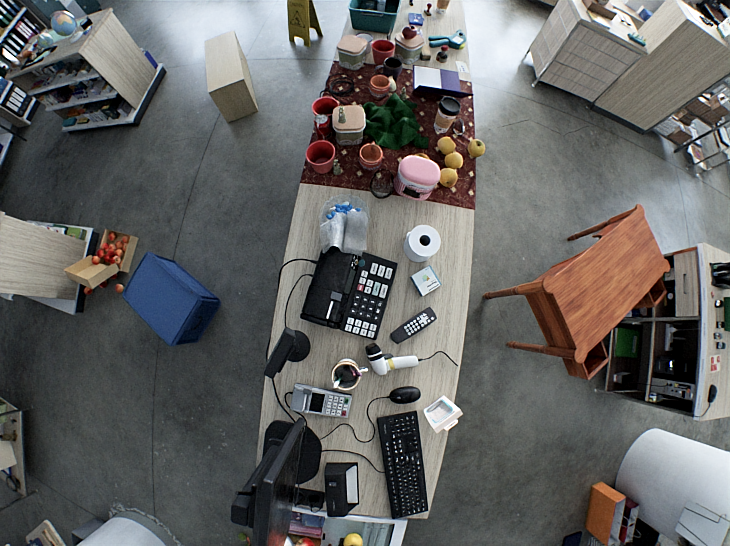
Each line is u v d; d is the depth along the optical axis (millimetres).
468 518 1672
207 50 1807
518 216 2019
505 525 1651
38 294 1407
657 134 2230
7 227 1102
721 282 982
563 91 2249
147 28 2417
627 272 1187
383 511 856
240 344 1870
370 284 939
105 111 1900
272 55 2257
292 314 963
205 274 1939
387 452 869
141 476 1686
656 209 2068
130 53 1712
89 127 2065
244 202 2020
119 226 1996
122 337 1860
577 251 1984
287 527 645
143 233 1986
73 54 1236
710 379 905
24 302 1883
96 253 1961
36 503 1548
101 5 2615
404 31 975
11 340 1818
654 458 1436
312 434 886
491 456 1753
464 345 1877
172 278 1614
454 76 1123
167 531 1609
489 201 2033
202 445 1752
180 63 2273
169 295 1598
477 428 1788
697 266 1067
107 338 1855
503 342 1879
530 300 1392
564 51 1713
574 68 1838
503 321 1901
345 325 920
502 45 2327
